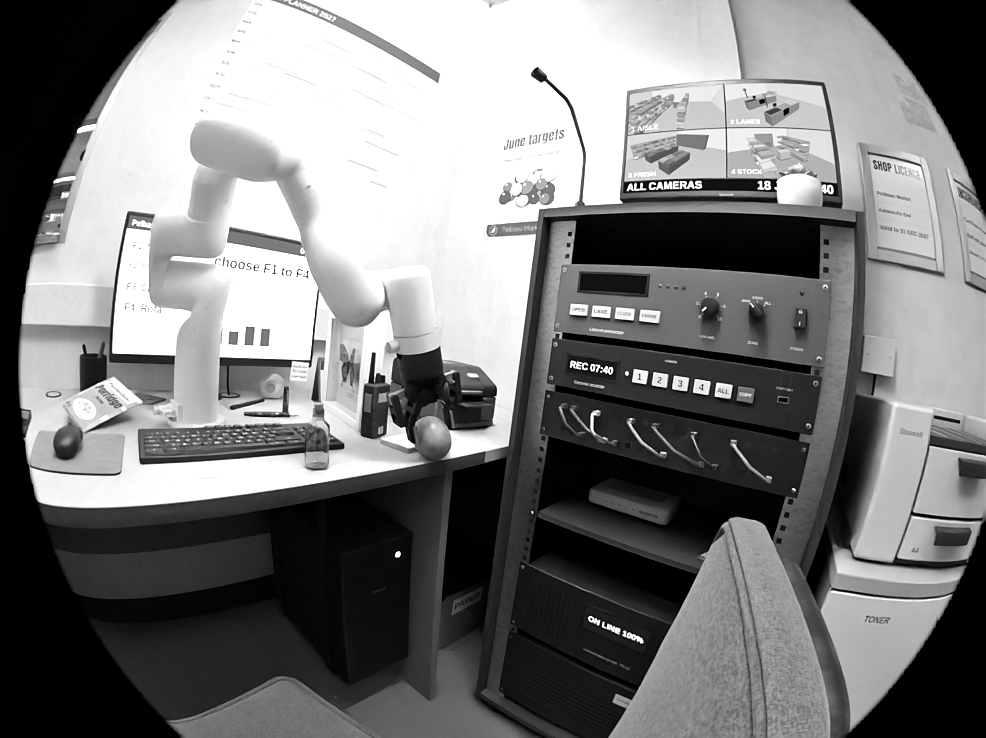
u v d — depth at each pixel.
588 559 0.847
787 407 0.527
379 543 0.789
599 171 1.180
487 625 0.834
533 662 0.784
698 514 0.844
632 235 0.795
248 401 0.869
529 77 1.347
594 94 1.184
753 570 0.141
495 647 0.853
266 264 0.863
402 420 0.656
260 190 0.964
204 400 0.634
